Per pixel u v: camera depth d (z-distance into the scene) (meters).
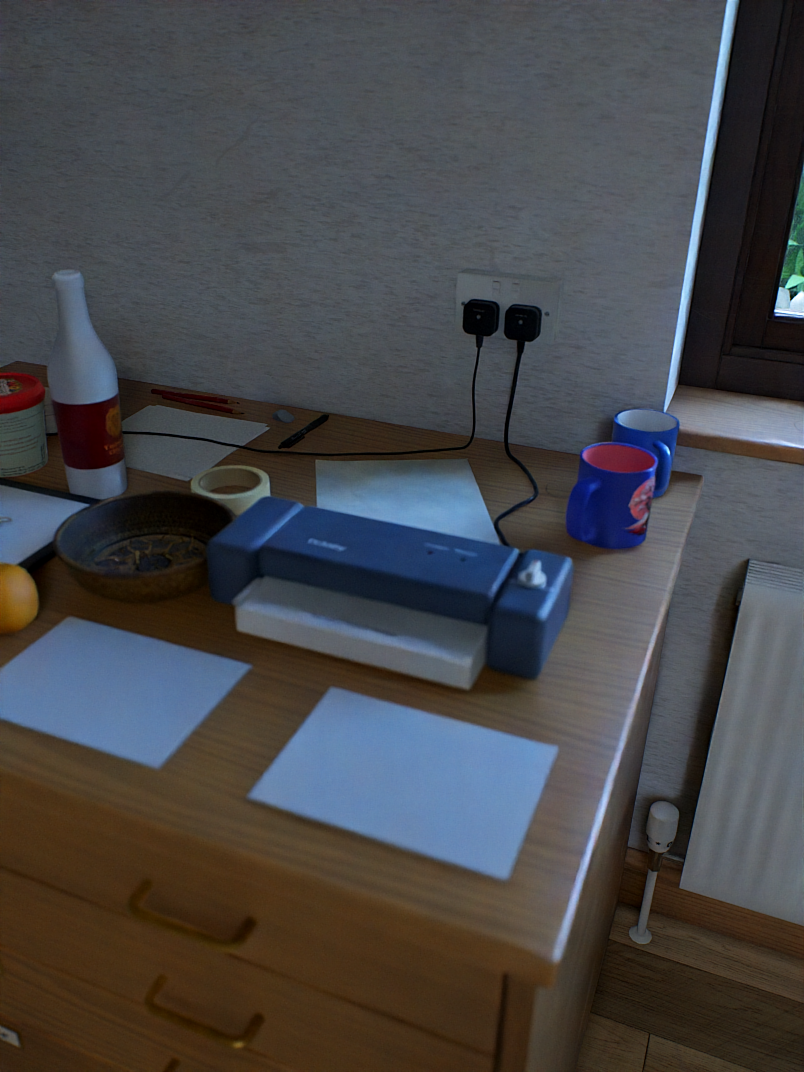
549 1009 0.820
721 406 1.389
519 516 1.215
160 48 1.392
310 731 0.840
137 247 1.554
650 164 1.212
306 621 0.934
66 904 0.882
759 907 1.512
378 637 0.911
